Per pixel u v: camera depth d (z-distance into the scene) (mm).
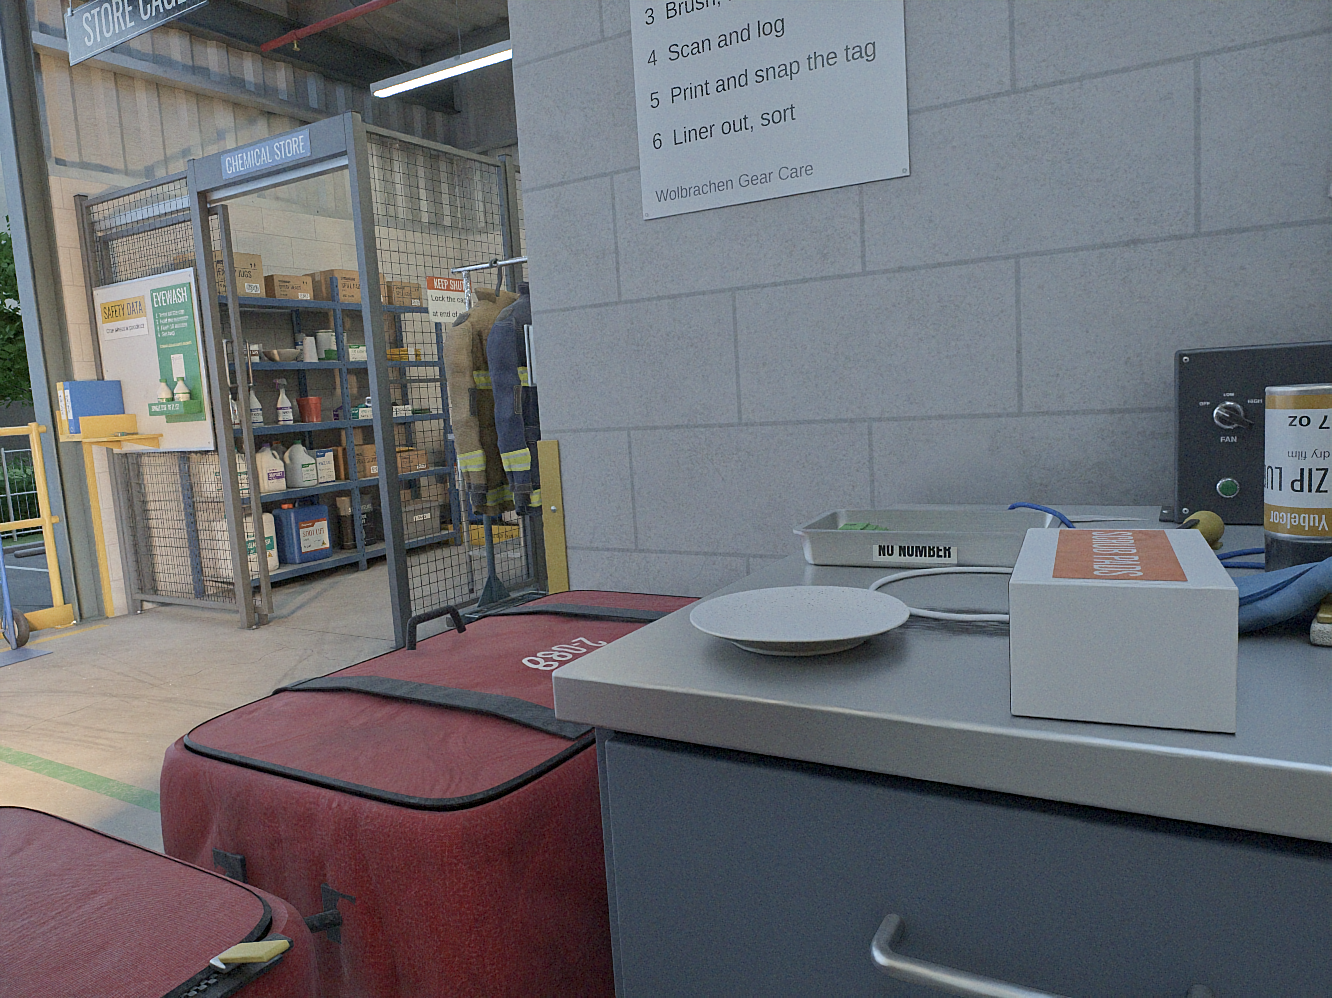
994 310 1179
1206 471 940
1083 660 442
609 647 632
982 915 477
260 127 5962
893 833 496
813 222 1283
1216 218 1044
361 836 724
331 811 742
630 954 601
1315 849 404
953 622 637
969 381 1206
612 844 619
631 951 600
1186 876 425
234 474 4485
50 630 4794
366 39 6720
